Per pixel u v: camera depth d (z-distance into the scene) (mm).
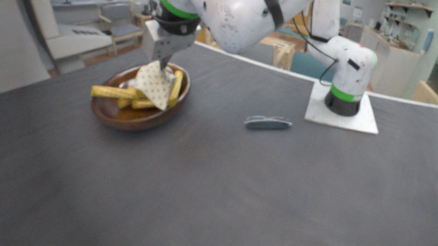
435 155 412
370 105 666
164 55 246
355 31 5962
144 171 157
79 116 141
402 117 617
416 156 408
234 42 175
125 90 227
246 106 475
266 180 269
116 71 321
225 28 163
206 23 170
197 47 735
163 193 146
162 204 130
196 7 169
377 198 269
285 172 302
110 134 166
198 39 1298
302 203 239
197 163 239
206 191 194
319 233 183
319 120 497
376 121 565
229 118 402
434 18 2040
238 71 656
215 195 195
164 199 139
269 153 340
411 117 627
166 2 180
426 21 2246
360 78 505
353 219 217
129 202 101
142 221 92
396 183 311
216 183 219
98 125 160
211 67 612
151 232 87
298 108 544
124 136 185
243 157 304
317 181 298
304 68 1376
